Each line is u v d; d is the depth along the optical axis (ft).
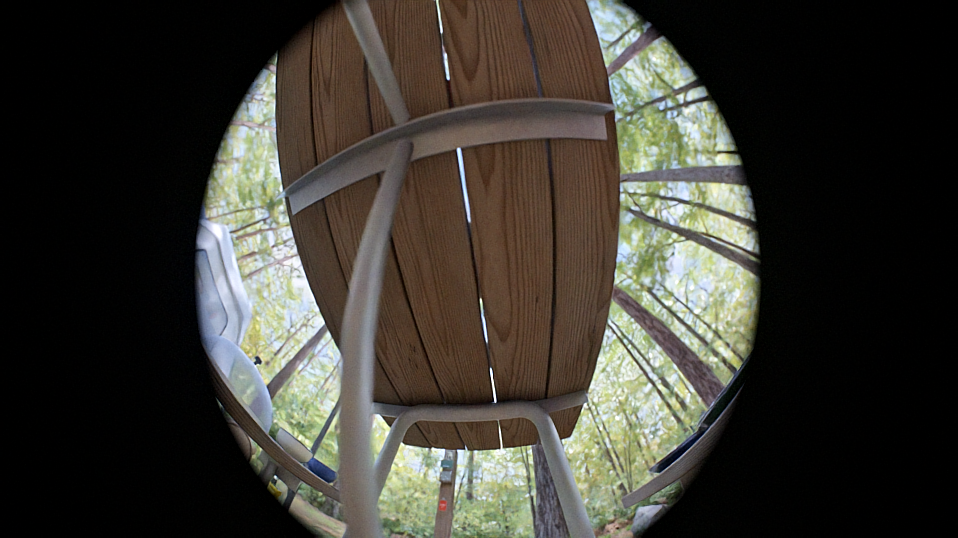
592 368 1.334
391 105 0.598
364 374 0.332
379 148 0.818
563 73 0.650
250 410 0.571
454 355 1.296
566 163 0.832
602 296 1.092
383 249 0.479
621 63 12.683
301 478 0.738
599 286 1.067
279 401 17.824
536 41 0.590
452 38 0.602
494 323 1.182
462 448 1.917
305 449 1.006
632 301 16.196
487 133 0.792
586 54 0.583
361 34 0.313
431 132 0.794
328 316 1.246
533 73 0.669
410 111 0.761
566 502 0.648
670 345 10.375
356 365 0.325
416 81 0.699
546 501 4.957
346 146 0.814
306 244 1.032
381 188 0.553
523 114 0.747
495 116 0.759
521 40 0.595
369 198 0.927
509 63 0.655
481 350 1.268
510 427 1.669
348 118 0.753
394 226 0.983
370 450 0.277
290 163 0.818
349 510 0.178
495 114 0.755
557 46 0.588
